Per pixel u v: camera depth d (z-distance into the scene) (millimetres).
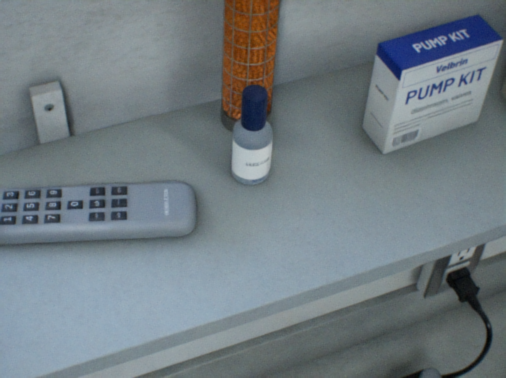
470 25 665
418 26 788
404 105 658
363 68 763
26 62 646
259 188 664
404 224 646
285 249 627
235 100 681
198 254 621
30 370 553
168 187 639
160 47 688
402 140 691
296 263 619
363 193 665
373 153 694
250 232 636
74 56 660
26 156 677
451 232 643
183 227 619
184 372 1044
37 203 621
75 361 559
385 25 770
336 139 703
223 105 695
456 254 980
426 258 638
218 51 715
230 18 622
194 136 699
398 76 632
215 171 674
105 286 599
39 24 625
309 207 654
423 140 706
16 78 653
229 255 621
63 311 584
